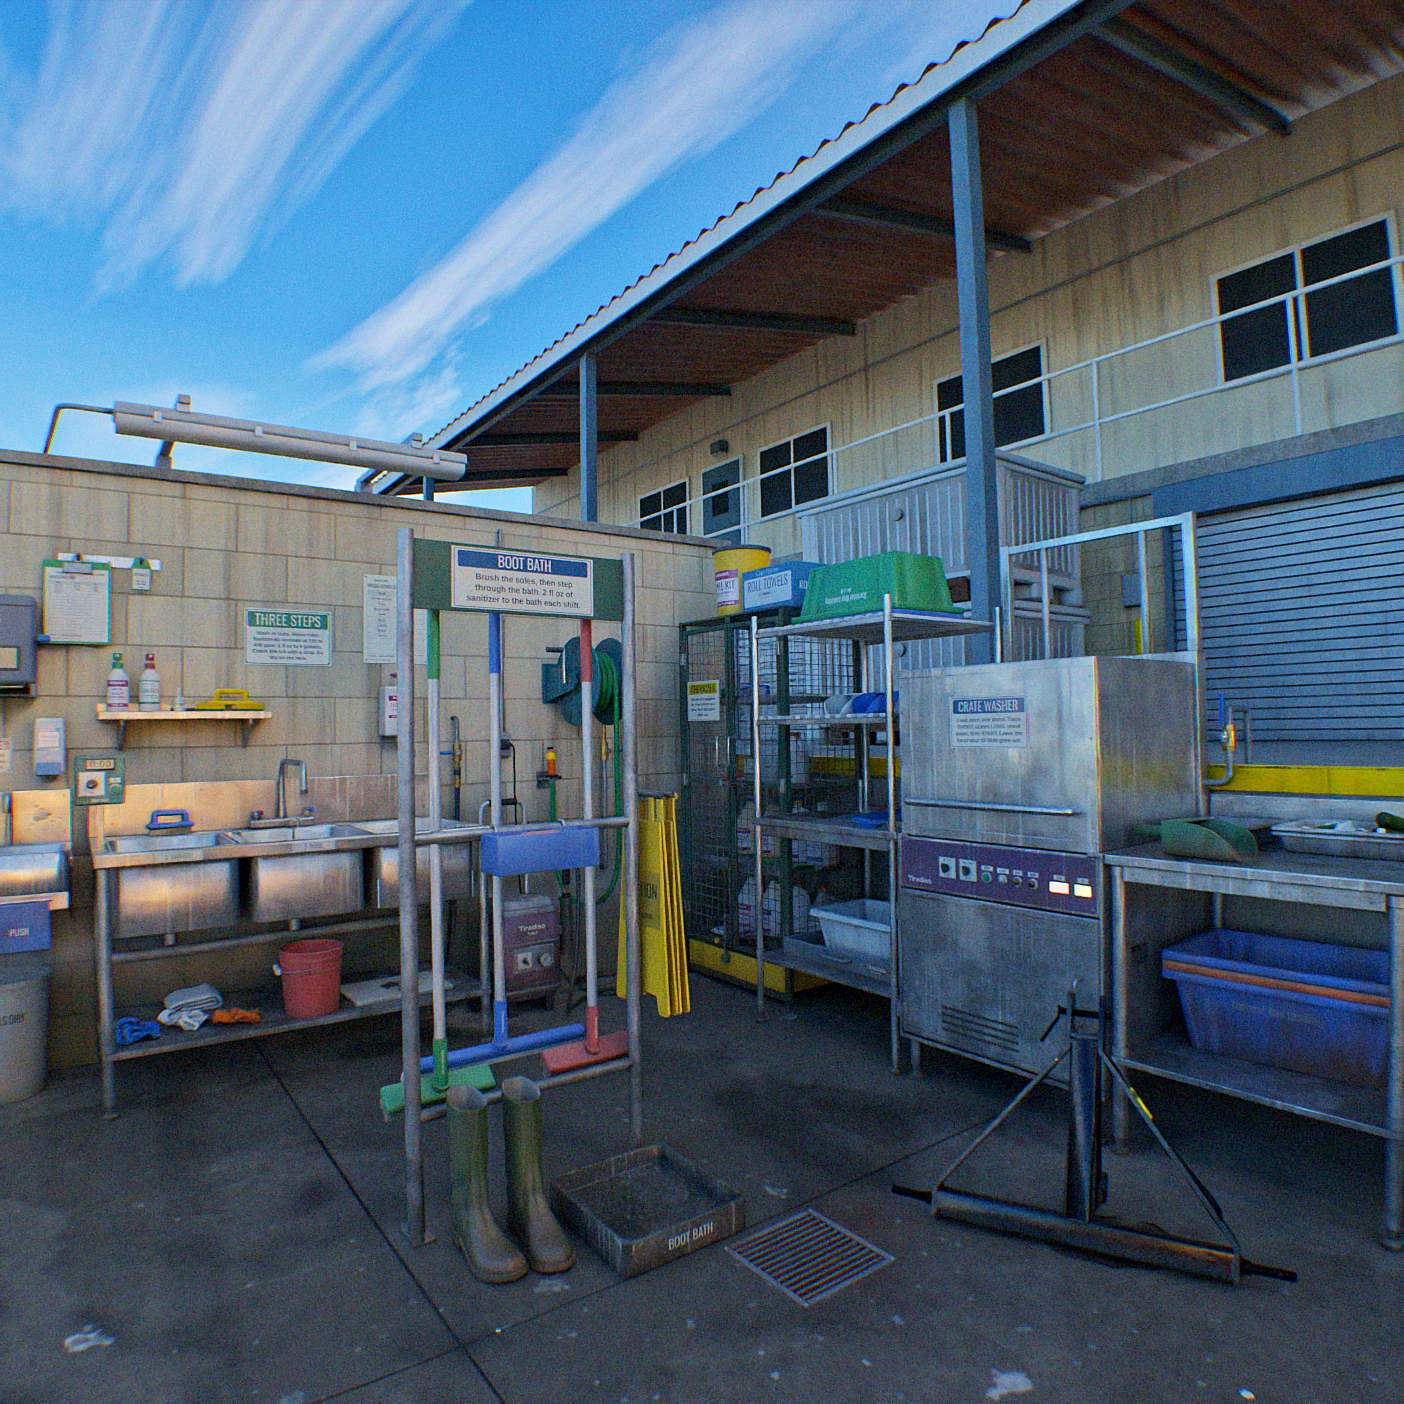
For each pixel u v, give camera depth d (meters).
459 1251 2.112
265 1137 2.720
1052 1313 1.825
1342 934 2.704
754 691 3.849
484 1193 2.111
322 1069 3.298
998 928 2.852
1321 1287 1.840
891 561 3.491
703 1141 2.699
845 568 3.706
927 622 3.517
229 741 3.644
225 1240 2.137
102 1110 2.887
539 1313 1.875
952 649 6.298
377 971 3.866
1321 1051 2.286
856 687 4.300
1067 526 6.573
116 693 3.313
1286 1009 2.344
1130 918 2.655
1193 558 2.992
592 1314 1.871
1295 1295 1.821
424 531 4.168
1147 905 2.719
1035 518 6.307
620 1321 1.847
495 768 2.567
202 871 3.039
